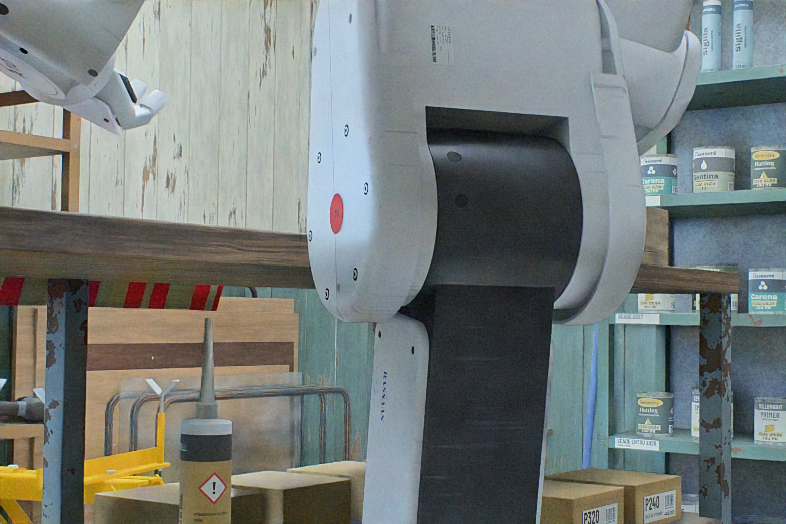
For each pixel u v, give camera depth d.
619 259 0.965
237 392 3.923
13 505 3.049
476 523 0.976
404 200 0.896
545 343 0.980
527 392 0.979
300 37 4.883
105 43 0.761
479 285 0.954
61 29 0.754
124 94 0.969
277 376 4.510
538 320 0.975
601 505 1.900
